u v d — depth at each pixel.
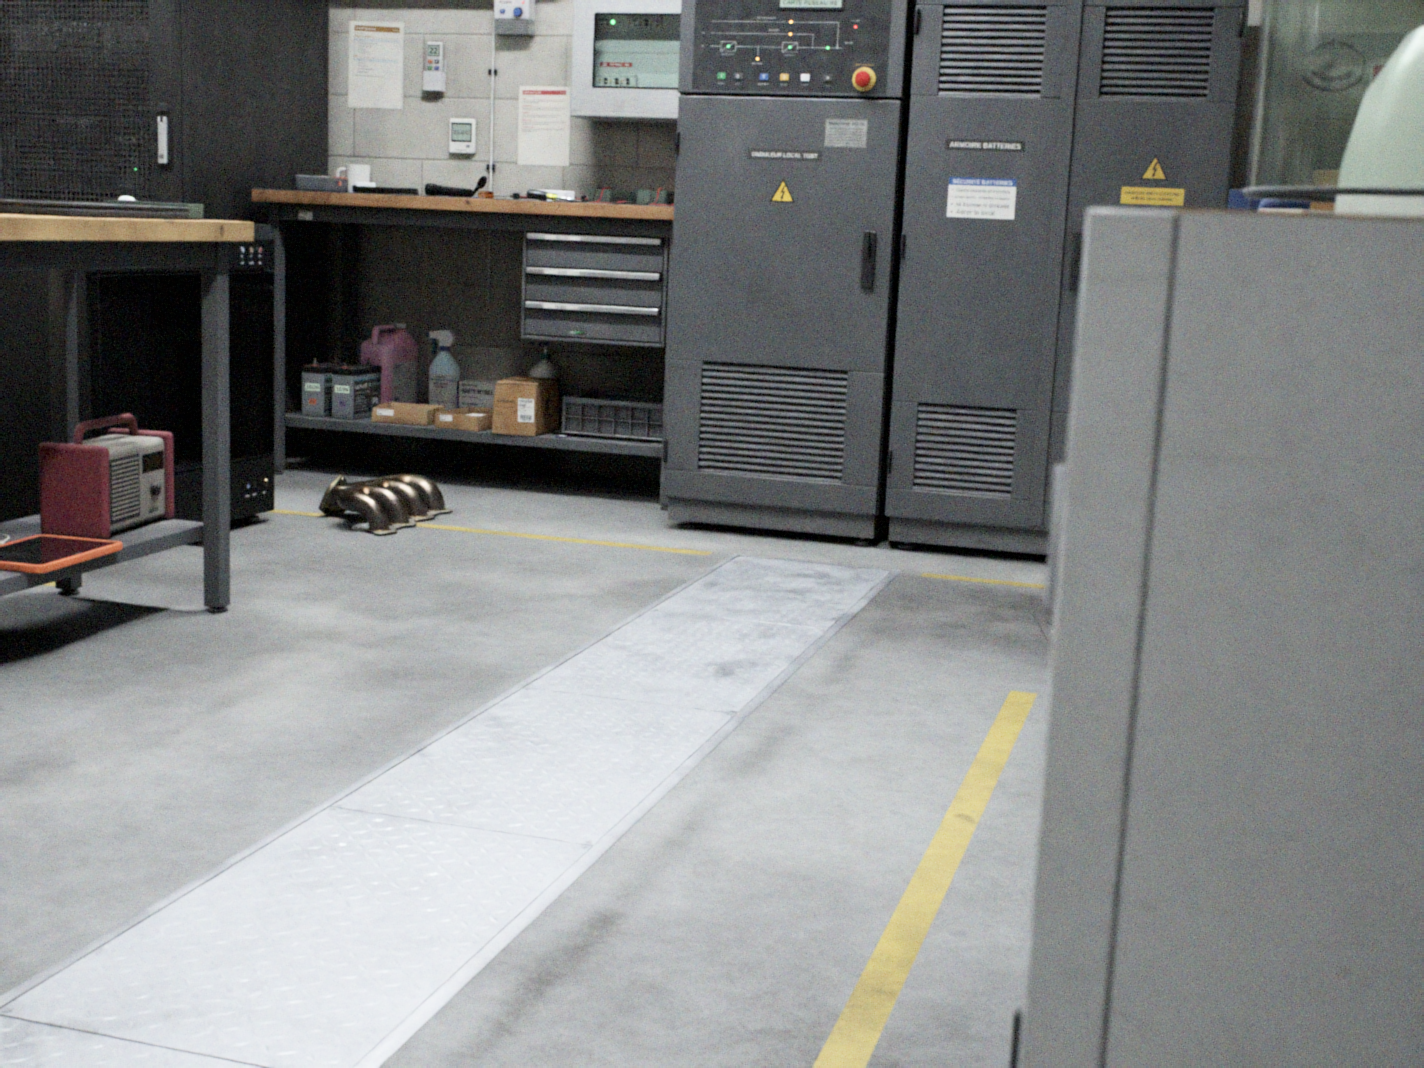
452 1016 1.859
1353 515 0.570
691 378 4.739
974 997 1.962
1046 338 4.449
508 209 5.111
